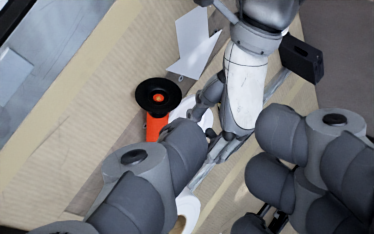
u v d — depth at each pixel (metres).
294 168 1.285
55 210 0.569
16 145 0.463
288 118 0.100
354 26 0.718
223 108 0.428
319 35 0.819
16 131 0.453
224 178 0.942
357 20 0.697
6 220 0.511
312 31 0.822
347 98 1.000
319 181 0.094
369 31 0.703
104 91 0.521
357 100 0.975
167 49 0.569
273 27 0.386
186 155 0.100
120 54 0.509
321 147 0.090
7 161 0.465
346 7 0.684
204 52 0.635
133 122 0.600
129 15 0.487
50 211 0.562
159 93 0.558
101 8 0.454
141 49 0.531
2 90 0.412
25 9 0.388
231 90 0.419
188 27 0.576
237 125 0.428
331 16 0.734
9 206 0.502
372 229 0.067
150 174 0.085
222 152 0.475
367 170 0.076
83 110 0.511
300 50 0.757
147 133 0.592
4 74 0.405
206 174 0.839
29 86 0.437
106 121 0.552
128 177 0.082
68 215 0.595
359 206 0.077
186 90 0.657
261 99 0.445
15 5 0.382
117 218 0.071
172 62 0.591
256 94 0.433
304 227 0.109
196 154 0.104
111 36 0.483
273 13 0.377
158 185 0.087
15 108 0.438
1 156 0.455
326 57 0.882
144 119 0.616
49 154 0.507
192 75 0.643
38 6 0.398
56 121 0.488
